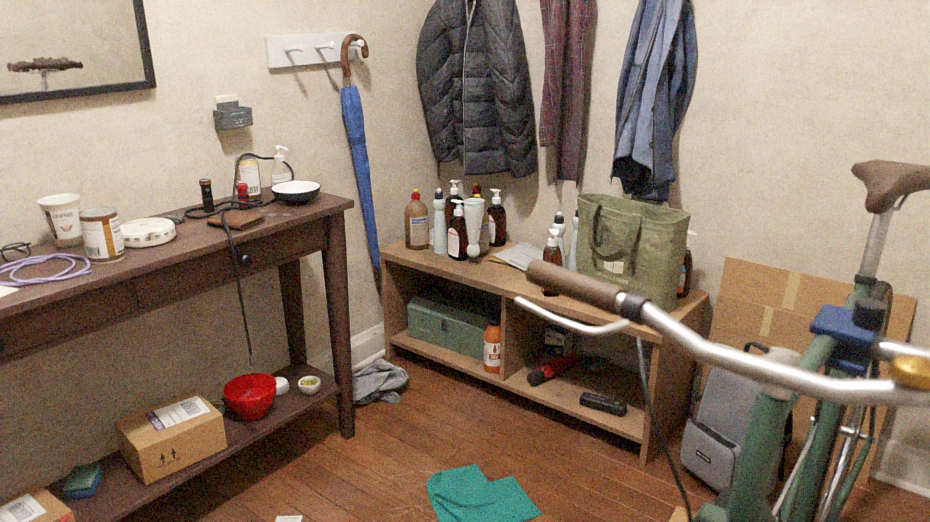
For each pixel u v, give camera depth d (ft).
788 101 6.316
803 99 6.234
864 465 6.625
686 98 6.817
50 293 4.431
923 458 6.459
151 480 5.653
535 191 8.339
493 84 7.407
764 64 6.349
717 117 6.751
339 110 7.566
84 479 5.546
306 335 7.950
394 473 6.784
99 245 4.834
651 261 6.422
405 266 8.724
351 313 8.469
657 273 6.436
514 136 7.575
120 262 4.927
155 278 5.122
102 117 5.586
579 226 7.027
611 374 7.973
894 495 6.495
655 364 6.457
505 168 8.184
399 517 6.217
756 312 6.971
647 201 7.472
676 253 6.417
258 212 6.044
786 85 6.287
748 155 6.676
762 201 6.722
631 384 7.770
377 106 8.012
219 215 5.772
